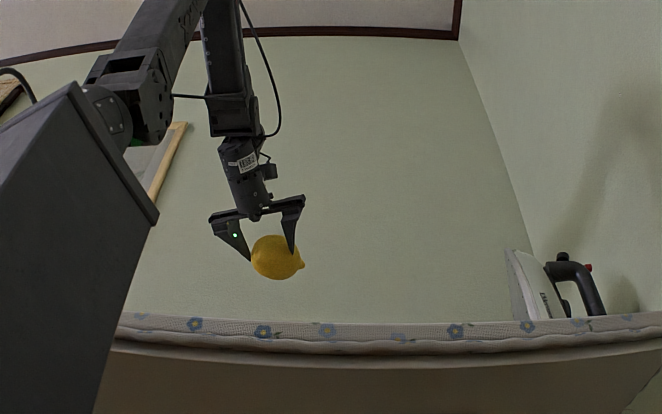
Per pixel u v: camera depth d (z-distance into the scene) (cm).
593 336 43.0
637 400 62.2
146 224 28.9
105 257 24.5
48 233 20.4
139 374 46.9
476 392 47.0
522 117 123.3
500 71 141.4
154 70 36.4
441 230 120.9
